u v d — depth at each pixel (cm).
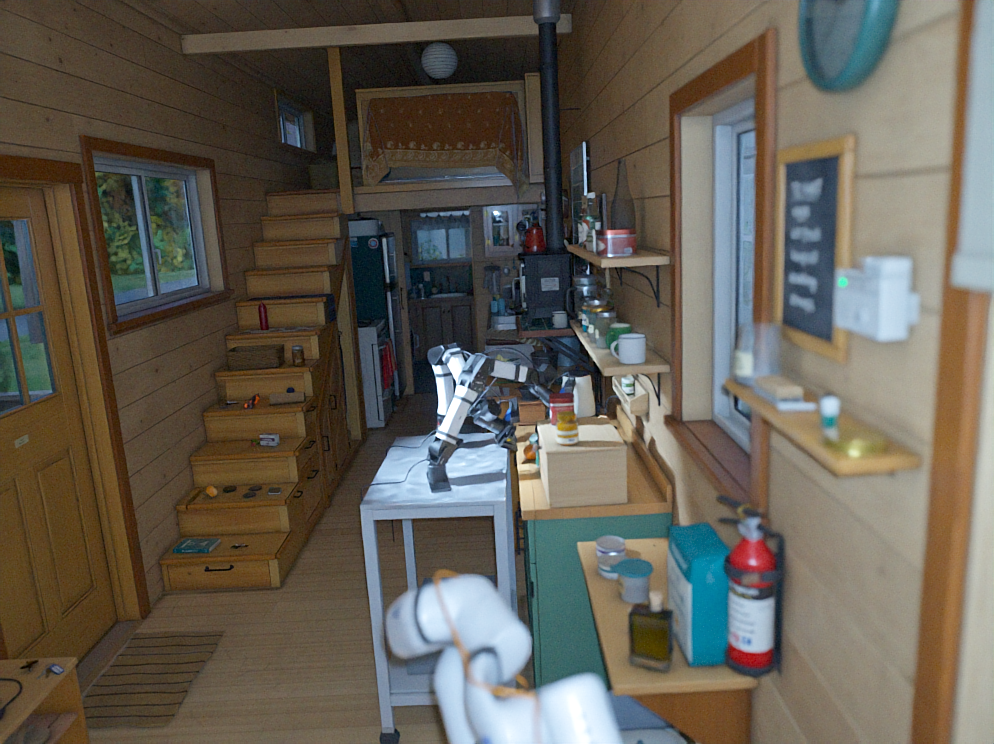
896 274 91.8
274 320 512.1
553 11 404.7
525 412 328.2
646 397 266.1
